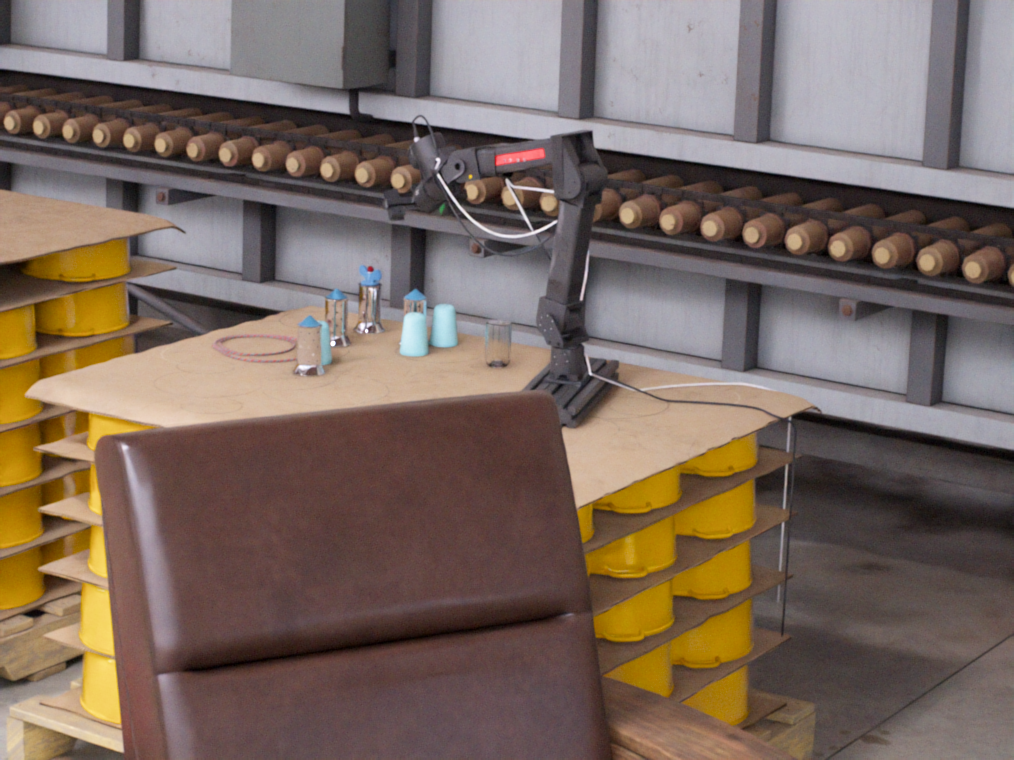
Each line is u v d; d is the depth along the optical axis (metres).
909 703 5.653
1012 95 5.655
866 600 6.297
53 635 5.064
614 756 3.897
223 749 3.567
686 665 5.004
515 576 3.796
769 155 5.934
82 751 5.241
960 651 5.971
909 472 6.252
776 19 5.933
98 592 4.972
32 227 5.608
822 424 6.360
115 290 5.729
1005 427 5.738
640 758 3.835
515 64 6.337
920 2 5.733
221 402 4.868
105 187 7.126
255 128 6.413
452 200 5.152
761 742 3.810
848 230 5.542
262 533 3.637
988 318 5.407
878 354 5.949
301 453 3.691
